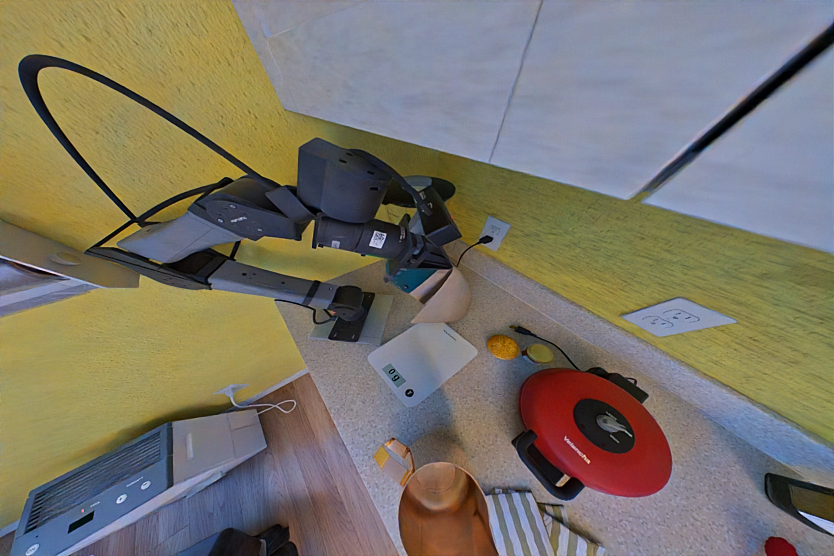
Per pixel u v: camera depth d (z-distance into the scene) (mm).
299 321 544
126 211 265
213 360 660
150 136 250
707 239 260
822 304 226
